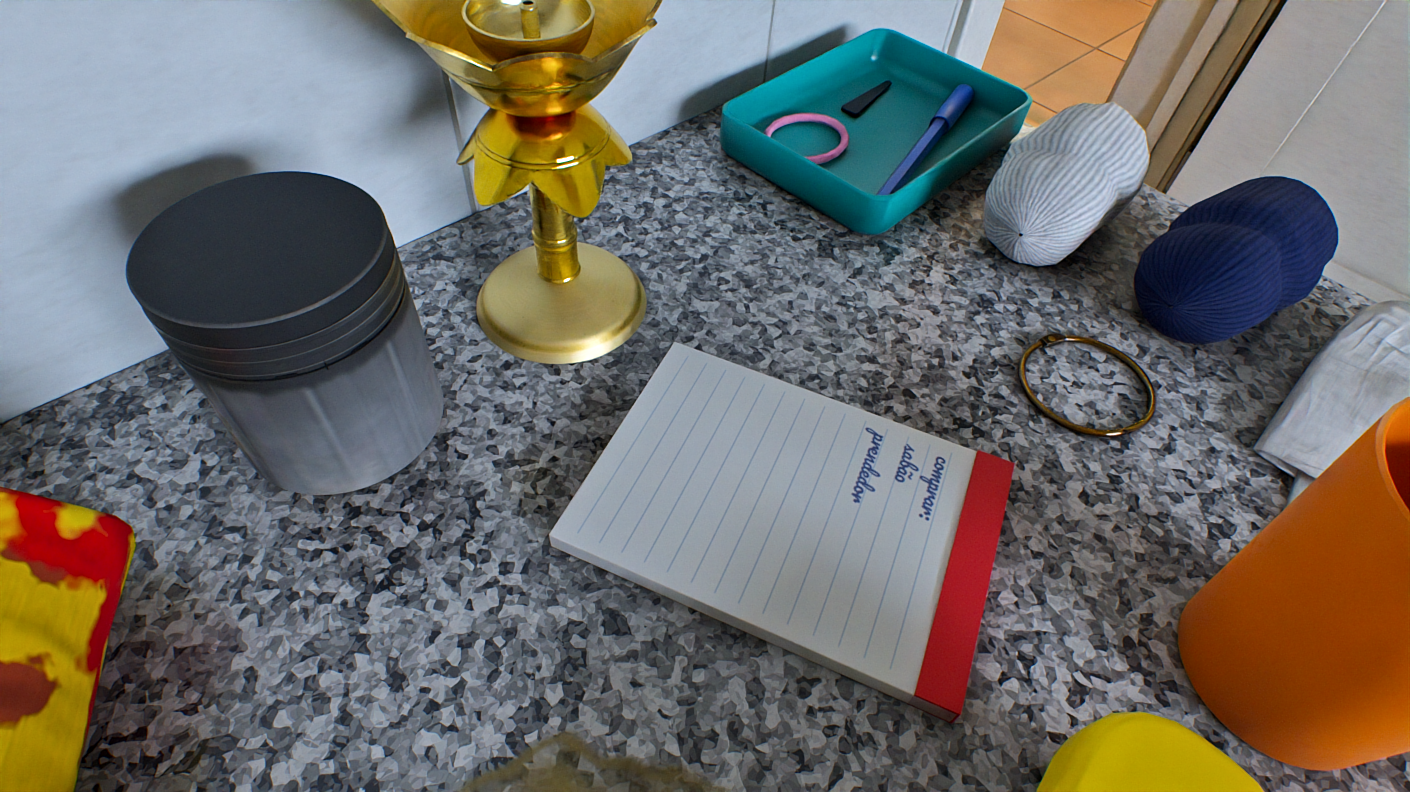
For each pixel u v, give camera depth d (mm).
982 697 239
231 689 228
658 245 366
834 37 485
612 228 372
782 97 435
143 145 260
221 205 236
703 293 347
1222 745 234
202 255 222
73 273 269
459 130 342
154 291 211
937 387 319
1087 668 247
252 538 258
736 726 229
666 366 307
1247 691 222
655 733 227
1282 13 1148
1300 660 203
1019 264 373
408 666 235
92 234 265
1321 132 1199
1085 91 2011
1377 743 203
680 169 406
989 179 416
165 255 221
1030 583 265
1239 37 1241
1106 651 251
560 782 217
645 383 311
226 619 241
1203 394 326
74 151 247
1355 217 1227
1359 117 1157
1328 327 357
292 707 225
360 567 254
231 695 227
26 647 184
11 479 267
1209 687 236
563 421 297
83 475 270
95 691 207
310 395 231
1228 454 306
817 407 298
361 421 250
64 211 256
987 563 259
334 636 239
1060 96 1987
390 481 276
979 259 373
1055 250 349
